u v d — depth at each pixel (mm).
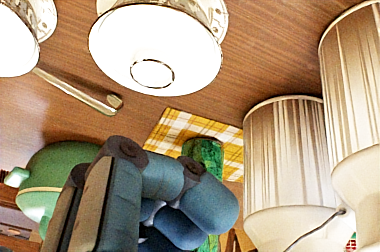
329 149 307
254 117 451
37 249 1026
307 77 414
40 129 578
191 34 280
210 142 535
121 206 80
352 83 290
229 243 1430
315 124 415
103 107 458
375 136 256
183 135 548
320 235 362
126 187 86
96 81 457
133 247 74
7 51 310
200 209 108
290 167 388
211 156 525
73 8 358
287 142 404
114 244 70
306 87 430
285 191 376
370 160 255
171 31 277
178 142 567
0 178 2994
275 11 340
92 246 69
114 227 74
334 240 367
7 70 348
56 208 97
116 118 529
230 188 714
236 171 639
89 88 471
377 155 251
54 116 540
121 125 544
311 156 392
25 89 486
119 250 70
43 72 428
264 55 390
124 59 303
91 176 90
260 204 387
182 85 336
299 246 358
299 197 369
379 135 254
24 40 305
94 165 98
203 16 289
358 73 289
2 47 304
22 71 342
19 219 2376
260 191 394
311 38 364
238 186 702
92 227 72
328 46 334
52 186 537
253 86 437
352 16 316
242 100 463
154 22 272
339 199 375
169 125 524
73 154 562
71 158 557
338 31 325
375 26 296
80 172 107
